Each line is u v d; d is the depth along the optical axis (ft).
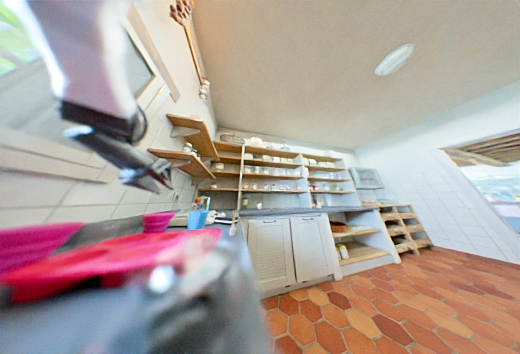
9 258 0.509
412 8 2.409
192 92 2.897
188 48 2.502
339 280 3.234
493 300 2.562
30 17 0.319
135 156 0.785
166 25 1.797
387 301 2.556
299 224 3.571
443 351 1.713
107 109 0.565
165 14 1.754
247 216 3.248
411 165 6.125
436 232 5.167
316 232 3.601
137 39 1.300
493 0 2.319
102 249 0.625
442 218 5.054
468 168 14.791
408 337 1.889
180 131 2.231
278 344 1.810
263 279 2.710
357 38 2.851
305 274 2.991
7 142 0.634
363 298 2.643
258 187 5.306
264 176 5.019
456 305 2.448
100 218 1.160
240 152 5.707
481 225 4.249
